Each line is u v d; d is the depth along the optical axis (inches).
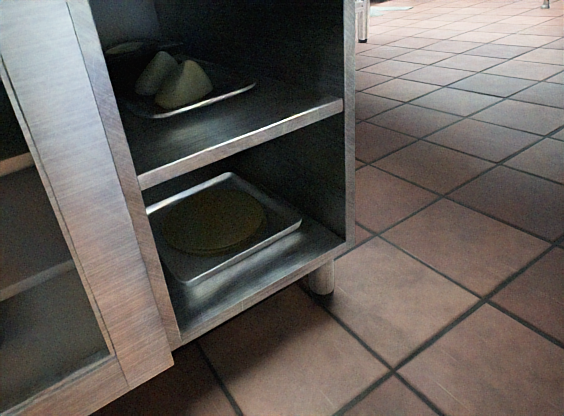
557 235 27.70
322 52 19.22
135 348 16.42
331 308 25.17
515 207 31.00
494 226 29.51
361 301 25.29
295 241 23.33
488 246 27.82
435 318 23.37
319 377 21.29
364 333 23.21
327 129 20.81
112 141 14.00
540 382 19.36
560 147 37.64
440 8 108.32
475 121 45.17
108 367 16.06
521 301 23.50
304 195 24.93
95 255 14.13
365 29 85.92
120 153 14.29
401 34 88.31
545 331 21.62
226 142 16.56
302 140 23.14
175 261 23.16
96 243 14.00
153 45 30.33
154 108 21.67
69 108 12.09
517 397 18.92
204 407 20.84
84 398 15.97
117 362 16.20
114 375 16.34
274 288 20.87
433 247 28.56
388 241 29.92
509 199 31.98
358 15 84.90
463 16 94.86
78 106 12.20
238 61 26.64
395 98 55.05
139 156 16.61
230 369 22.51
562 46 63.82
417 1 124.27
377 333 23.08
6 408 14.70
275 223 24.92
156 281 16.93
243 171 31.74
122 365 16.37
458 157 38.86
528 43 67.99
